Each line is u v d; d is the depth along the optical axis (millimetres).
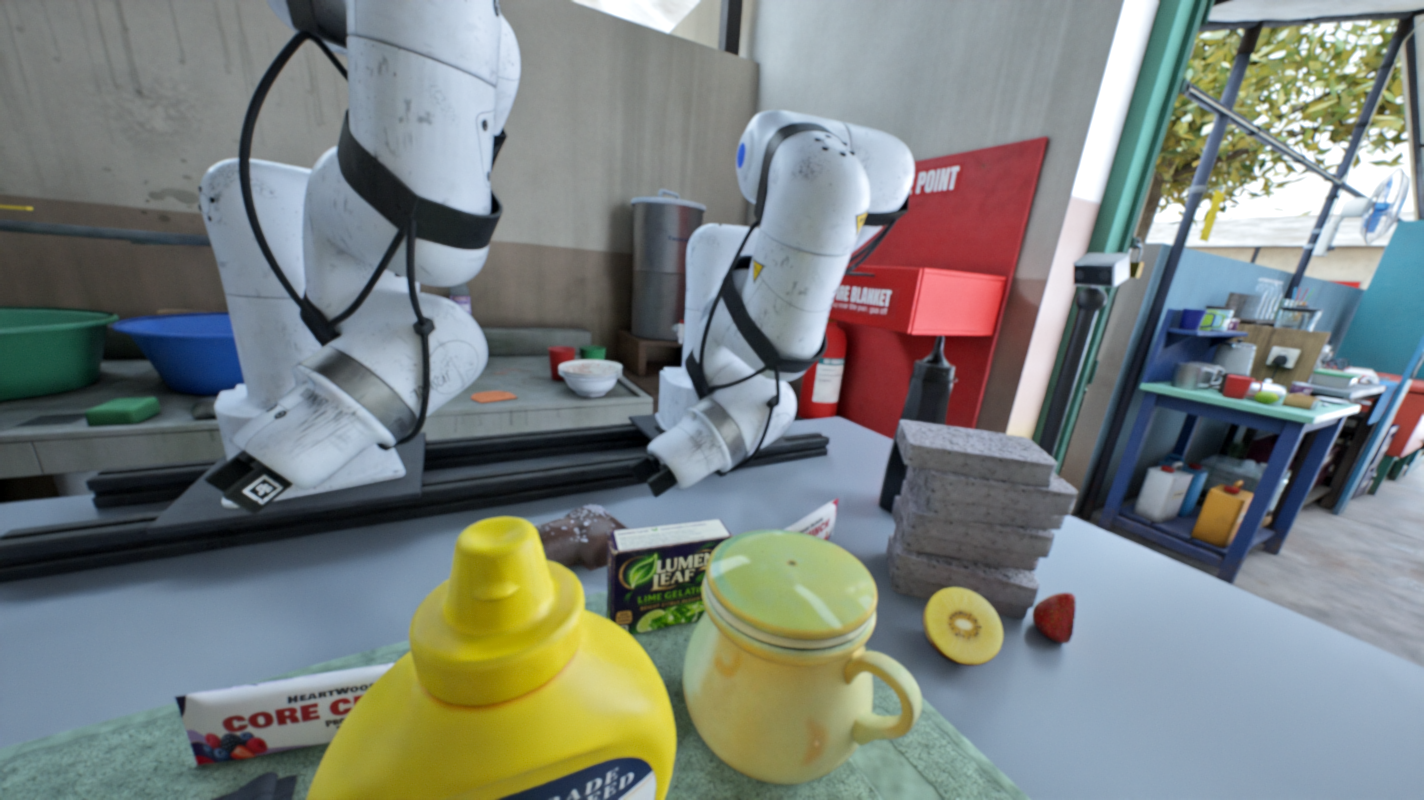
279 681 236
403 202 283
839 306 1204
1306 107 5917
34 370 940
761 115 403
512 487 505
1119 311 2348
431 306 344
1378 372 3769
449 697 106
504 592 108
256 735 233
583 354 1457
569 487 537
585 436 654
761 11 1918
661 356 2135
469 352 361
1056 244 1036
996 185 1130
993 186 1136
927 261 1310
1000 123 1123
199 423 866
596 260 1882
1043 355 1137
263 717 231
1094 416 2473
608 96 1733
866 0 1446
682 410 631
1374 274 3753
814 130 362
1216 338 2483
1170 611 423
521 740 107
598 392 1286
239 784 229
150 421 892
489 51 290
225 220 371
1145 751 288
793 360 415
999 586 383
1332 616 1931
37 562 351
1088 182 1019
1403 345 3660
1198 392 2158
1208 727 309
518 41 1563
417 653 106
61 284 1261
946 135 1246
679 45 1793
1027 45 1059
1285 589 2095
